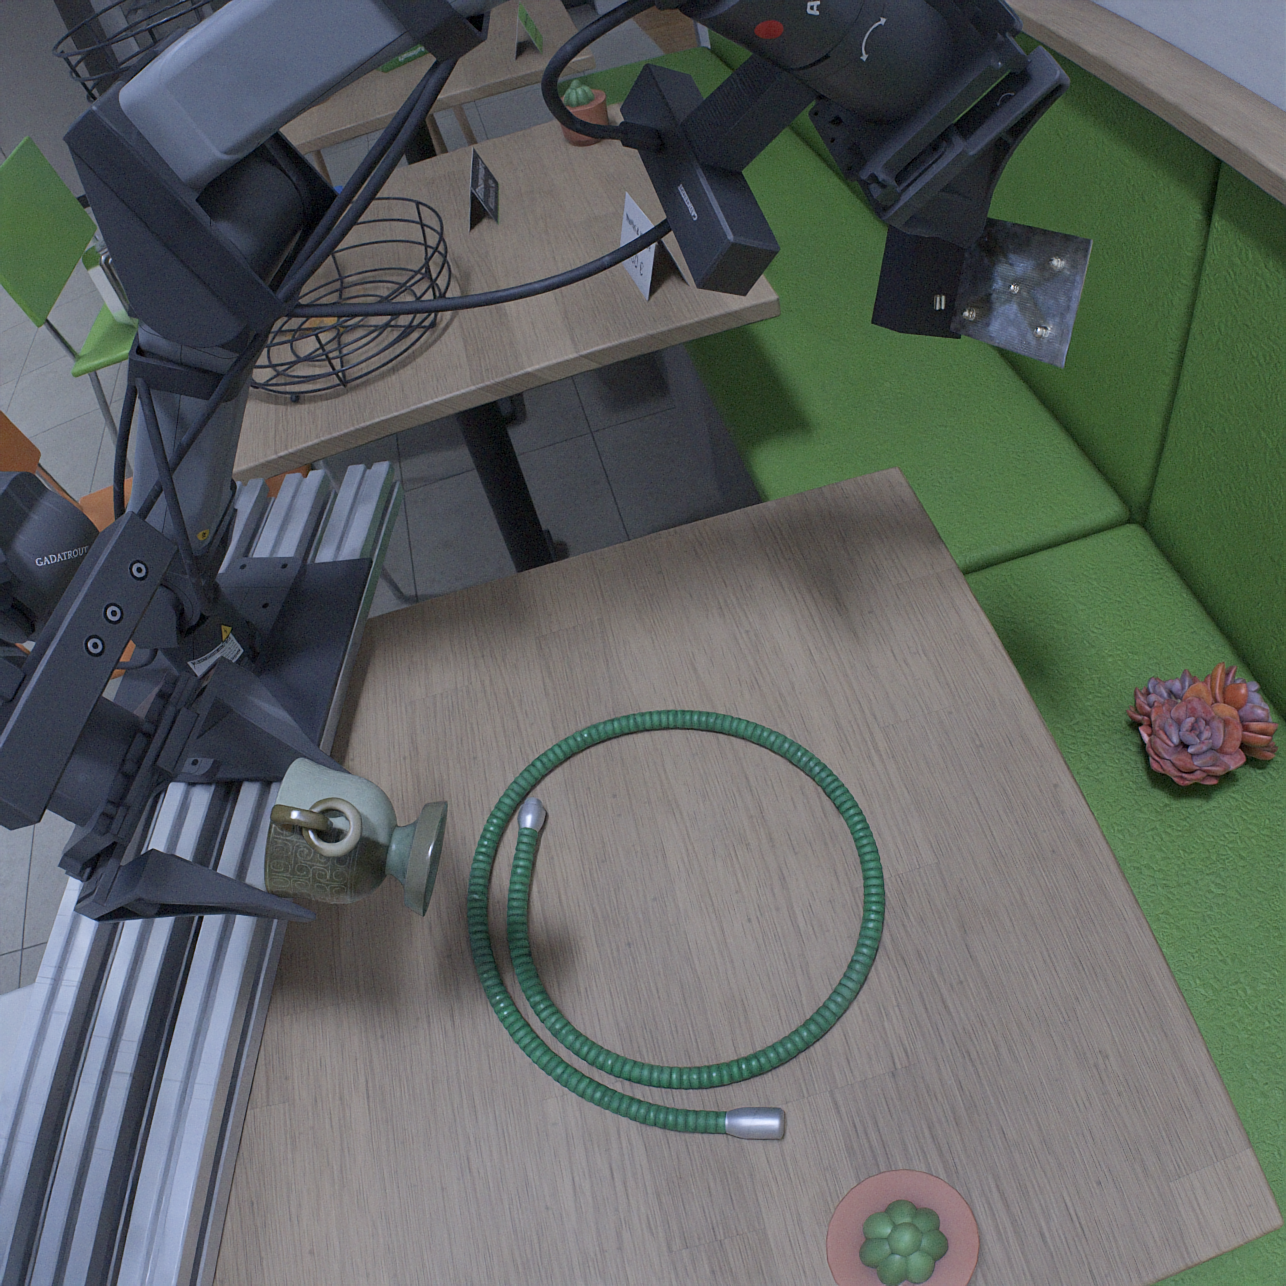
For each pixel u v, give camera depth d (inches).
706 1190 19.98
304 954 24.96
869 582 29.00
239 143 14.89
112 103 13.93
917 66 14.19
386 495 33.43
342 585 30.14
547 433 81.78
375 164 15.22
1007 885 22.85
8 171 65.36
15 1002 38.00
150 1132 20.92
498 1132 21.46
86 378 104.73
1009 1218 18.45
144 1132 22.00
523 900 24.45
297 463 38.54
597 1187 20.39
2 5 113.01
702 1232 19.45
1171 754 33.09
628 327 38.73
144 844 27.11
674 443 78.27
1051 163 39.68
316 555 33.45
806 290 57.13
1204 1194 17.80
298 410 39.58
